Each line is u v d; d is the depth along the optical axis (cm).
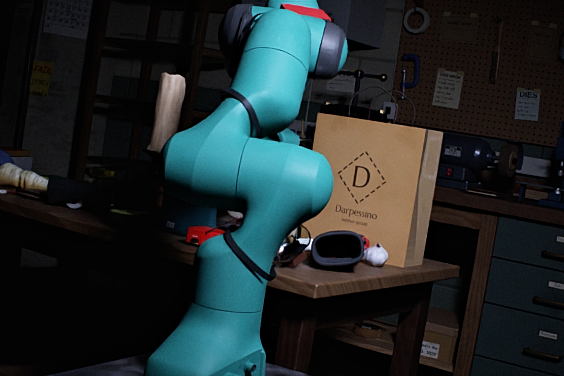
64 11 469.1
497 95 385.3
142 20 495.9
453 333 345.3
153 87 490.5
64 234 220.3
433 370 401.0
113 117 505.6
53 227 222.5
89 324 424.1
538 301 316.5
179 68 481.1
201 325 137.1
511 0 382.1
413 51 406.7
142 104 487.9
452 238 398.1
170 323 404.7
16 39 462.4
